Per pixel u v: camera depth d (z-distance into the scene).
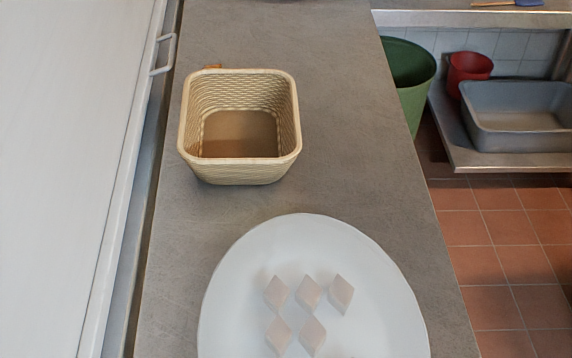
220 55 1.253
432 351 0.771
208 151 1.027
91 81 0.768
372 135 1.084
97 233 0.800
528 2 2.104
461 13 2.034
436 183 2.771
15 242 0.512
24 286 0.532
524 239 2.544
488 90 2.777
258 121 1.093
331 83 1.197
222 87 1.100
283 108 1.091
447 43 2.917
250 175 0.945
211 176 0.943
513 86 2.774
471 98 2.795
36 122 0.565
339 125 1.100
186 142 0.972
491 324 2.230
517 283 2.374
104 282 0.771
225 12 1.386
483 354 2.138
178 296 0.815
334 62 1.253
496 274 2.402
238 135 1.062
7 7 0.494
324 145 1.057
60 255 0.641
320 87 1.185
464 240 2.525
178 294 0.817
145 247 0.948
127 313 0.801
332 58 1.264
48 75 0.601
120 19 0.950
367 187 0.985
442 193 2.725
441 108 2.852
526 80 2.781
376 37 1.334
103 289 0.763
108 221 0.846
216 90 1.102
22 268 0.527
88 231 0.755
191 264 0.855
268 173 0.942
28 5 0.542
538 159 2.612
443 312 0.815
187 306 0.804
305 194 0.967
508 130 2.503
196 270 0.848
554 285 2.374
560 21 2.075
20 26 0.522
